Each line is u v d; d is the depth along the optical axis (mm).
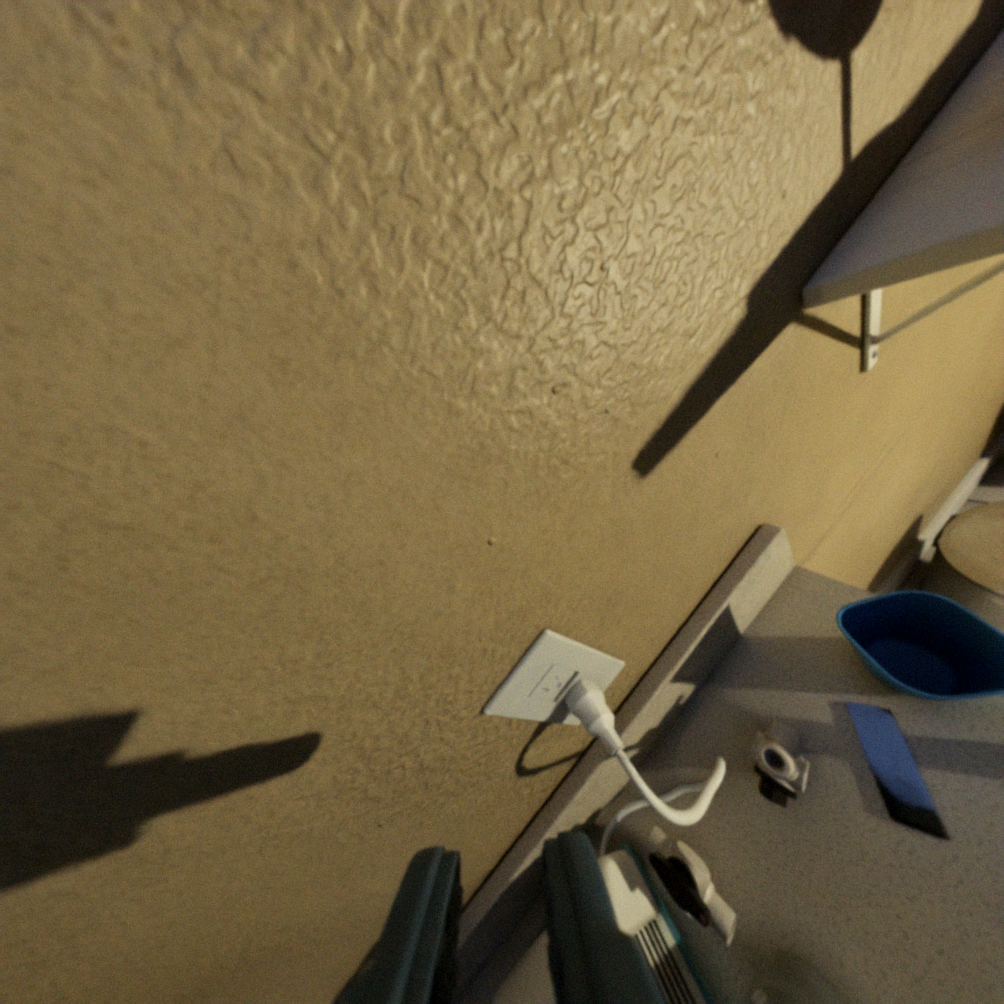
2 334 64
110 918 122
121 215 65
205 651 103
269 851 147
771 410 214
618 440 156
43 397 69
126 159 63
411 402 105
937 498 641
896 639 229
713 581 272
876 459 360
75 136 60
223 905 146
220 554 95
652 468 177
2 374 65
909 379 316
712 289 149
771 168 139
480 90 84
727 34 109
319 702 130
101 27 57
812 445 265
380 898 207
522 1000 213
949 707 199
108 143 61
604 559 187
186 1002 158
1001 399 577
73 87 58
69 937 117
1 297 62
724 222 138
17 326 64
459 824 220
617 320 131
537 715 207
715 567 263
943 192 144
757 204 143
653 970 188
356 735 146
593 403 140
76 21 56
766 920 205
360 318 90
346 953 212
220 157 68
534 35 85
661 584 230
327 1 67
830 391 244
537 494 144
